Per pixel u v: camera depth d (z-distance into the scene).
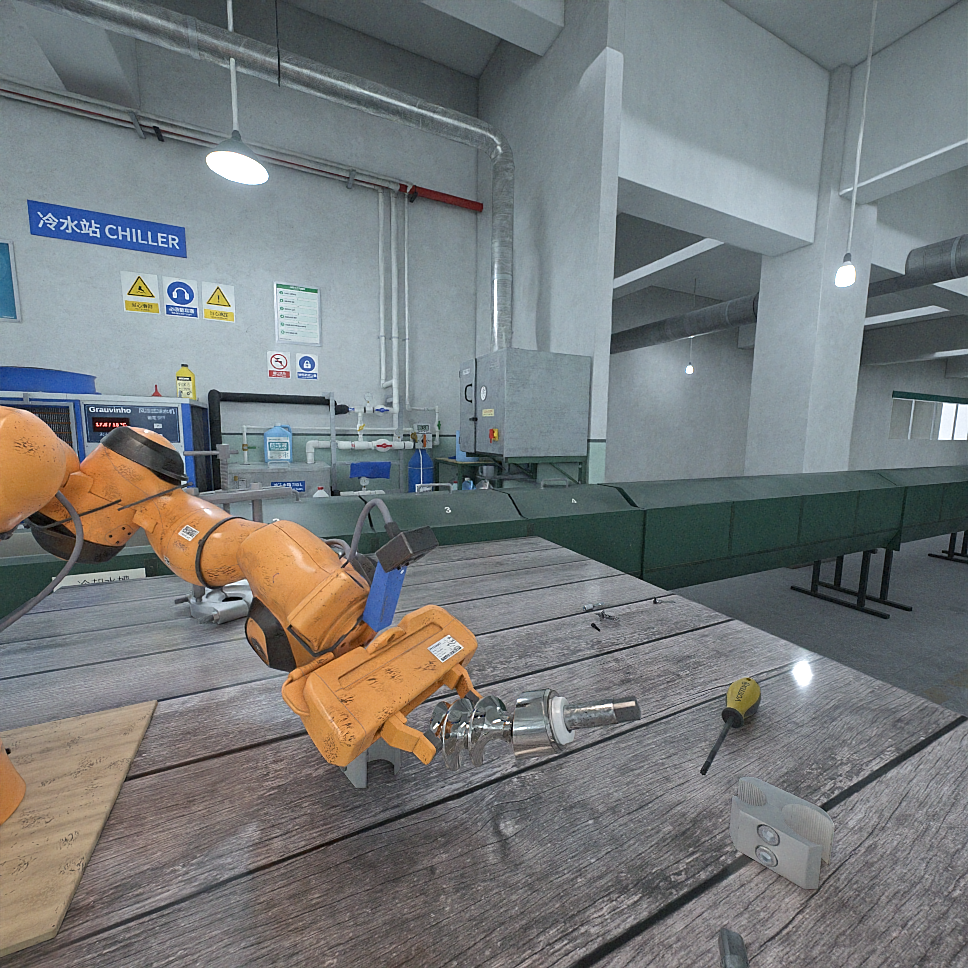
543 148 2.893
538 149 2.947
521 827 0.413
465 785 0.461
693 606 0.947
